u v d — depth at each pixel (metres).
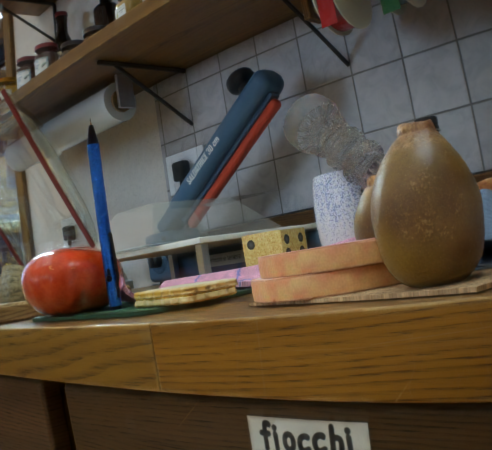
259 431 0.317
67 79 1.260
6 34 1.915
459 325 0.227
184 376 0.341
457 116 0.916
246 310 0.345
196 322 0.331
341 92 1.062
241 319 0.308
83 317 0.473
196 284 0.437
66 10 1.680
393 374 0.249
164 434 0.375
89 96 1.347
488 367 0.219
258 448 0.319
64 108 1.472
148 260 1.186
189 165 1.328
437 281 0.261
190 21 1.067
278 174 1.173
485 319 0.220
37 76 1.271
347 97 1.054
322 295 0.311
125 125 1.511
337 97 1.068
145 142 1.461
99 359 0.400
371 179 0.473
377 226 0.271
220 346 0.319
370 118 1.026
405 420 0.257
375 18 1.000
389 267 0.273
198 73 1.304
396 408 0.261
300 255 0.316
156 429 0.380
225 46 1.232
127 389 0.404
